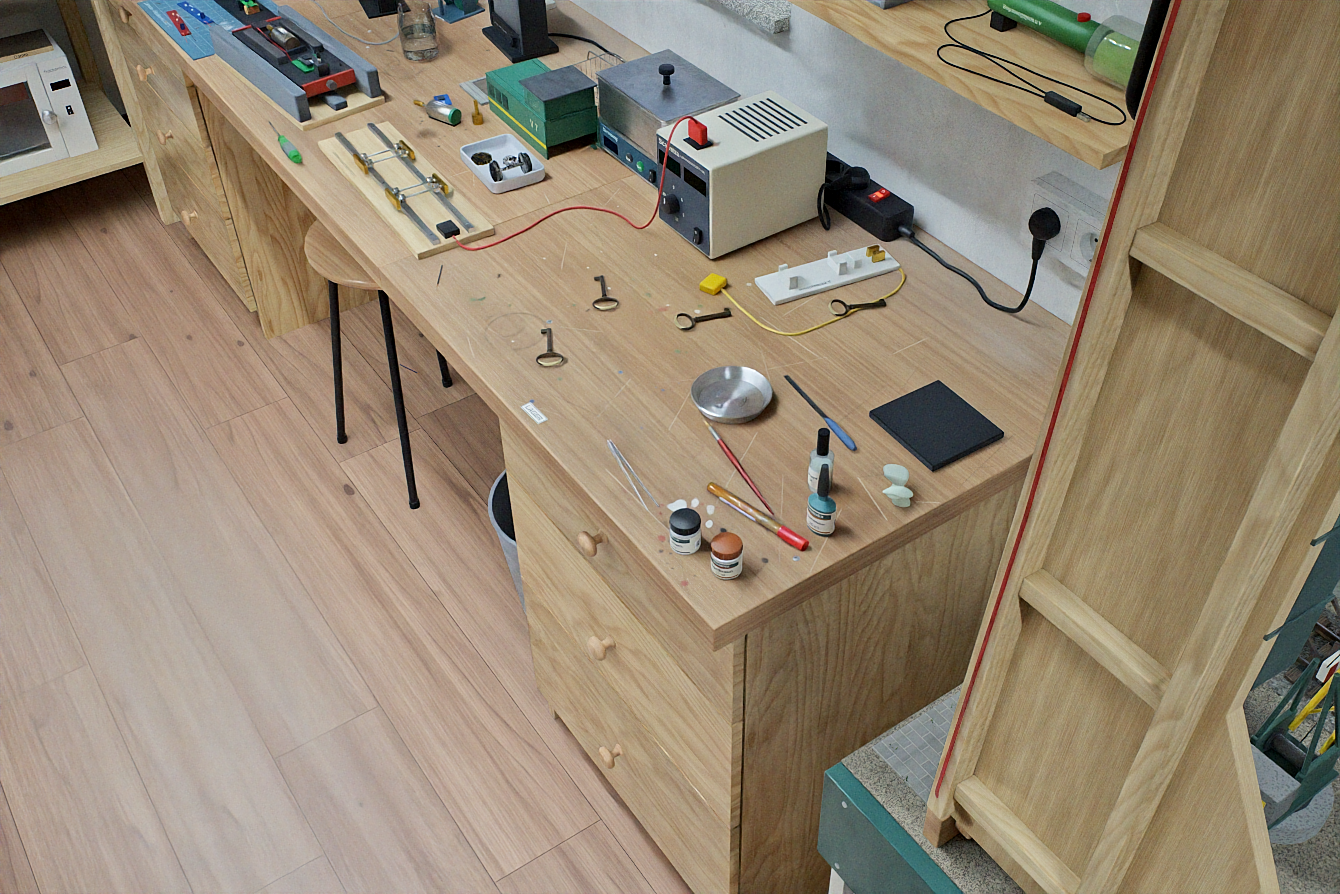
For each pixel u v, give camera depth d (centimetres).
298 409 286.1
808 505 143.3
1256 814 77.3
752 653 145.9
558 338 171.7
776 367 166.4
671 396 162.5
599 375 165.8
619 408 161.0
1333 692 100.9
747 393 162.1
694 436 157.0
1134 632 79.6
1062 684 86.4
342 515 261.6
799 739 164.0
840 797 115.6
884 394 162.1
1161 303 70.5
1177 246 66.9
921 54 146.9
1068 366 73.7
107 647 237.6
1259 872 77.5
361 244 188.9
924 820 112.4
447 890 201.0
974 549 163.0
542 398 162.7
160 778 216.8
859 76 188.3
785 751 163.6
